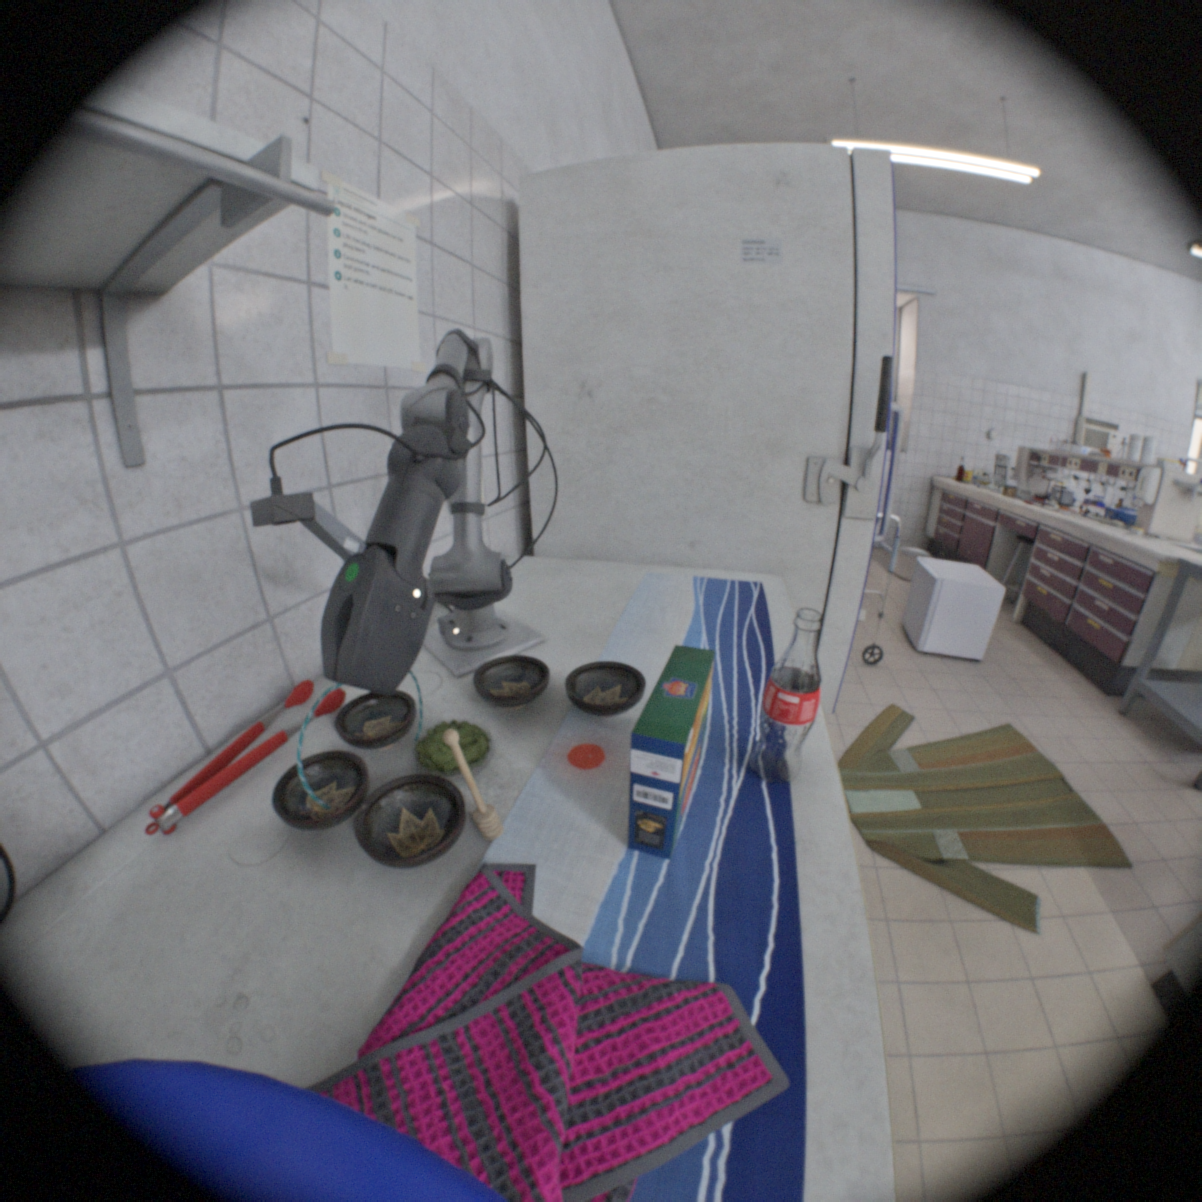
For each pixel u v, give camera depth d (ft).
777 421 2.825
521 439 3.737
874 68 4.637
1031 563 7.661
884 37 3.823
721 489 3.130
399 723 1.493
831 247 2.241
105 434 0.863
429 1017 0.595
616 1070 0.520
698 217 2.407
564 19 2.907
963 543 10.914
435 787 1.146
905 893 3.157
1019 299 9.570
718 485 3.125
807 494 2.928
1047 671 6.252
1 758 0.597
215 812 1.047
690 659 1.169
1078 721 4.829
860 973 0.670
